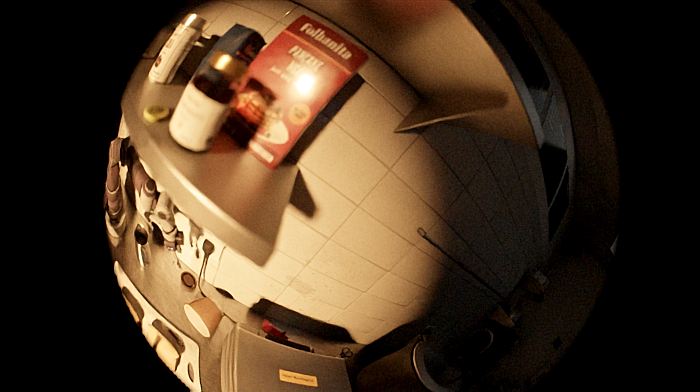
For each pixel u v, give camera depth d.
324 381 0.279
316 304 0.545
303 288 0.509
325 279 0.509
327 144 0.385
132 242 0.190
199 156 0.146
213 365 0.196
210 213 0.124
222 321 0.370
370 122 0.386
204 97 0.111
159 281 0.244
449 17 0.118
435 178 0.463
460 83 0.227
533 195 0.611
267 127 0.248
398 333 0.731
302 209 0.423
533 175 0.574
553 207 0.740
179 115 0.105
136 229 0.200
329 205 0.433
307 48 0.217
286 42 0.206
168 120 0.119
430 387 0.292
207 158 0.157
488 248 0.632
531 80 0.412
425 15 0.139
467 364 0.903
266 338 0.335
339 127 0.379
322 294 0.531
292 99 0.242
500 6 0.267
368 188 0.437
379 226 0.479
